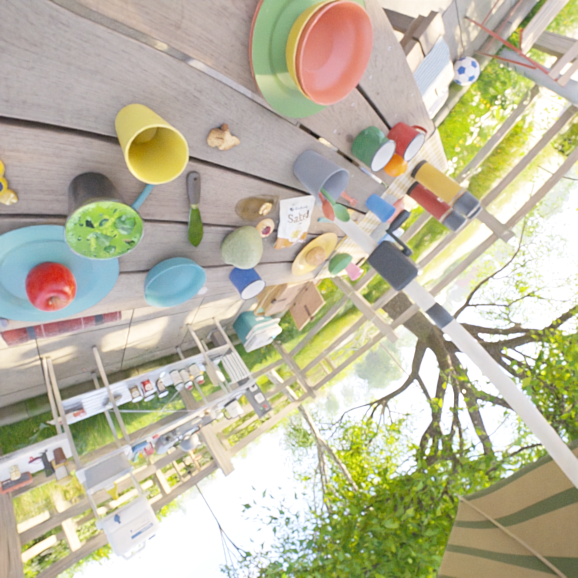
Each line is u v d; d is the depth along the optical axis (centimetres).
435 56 89.7
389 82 50.9
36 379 153.2
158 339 220.1
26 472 118.3
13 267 32.2
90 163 30.2
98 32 20.1
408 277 54.6
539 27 113.8
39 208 29.7
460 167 332.3
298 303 157.2
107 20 56.7
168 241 49.8
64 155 27.3
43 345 137.0
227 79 89.1
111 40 21.4
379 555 220.5
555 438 39.3
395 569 181.1
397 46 43.6
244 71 33.1
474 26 140.1
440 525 215.8
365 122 57.4
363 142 58.5
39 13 16.4
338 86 37.7
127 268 48.2
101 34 20.4
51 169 27.4
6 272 31.9
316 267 113.0
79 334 151.6
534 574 67.4
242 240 55.1
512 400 44.2
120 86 25.7
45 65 19.3
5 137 21.4
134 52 23.7
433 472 335.1
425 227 492.0
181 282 60.1
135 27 21.7
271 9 26.2
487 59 166.1
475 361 48.5
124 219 29.1
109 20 57.0
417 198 105.4
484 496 110.7
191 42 26.3
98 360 164.0
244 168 47.5
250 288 78.0
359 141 59.2
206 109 34.5
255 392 253.1
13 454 101.0
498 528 91.0
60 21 17.5
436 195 101.2
